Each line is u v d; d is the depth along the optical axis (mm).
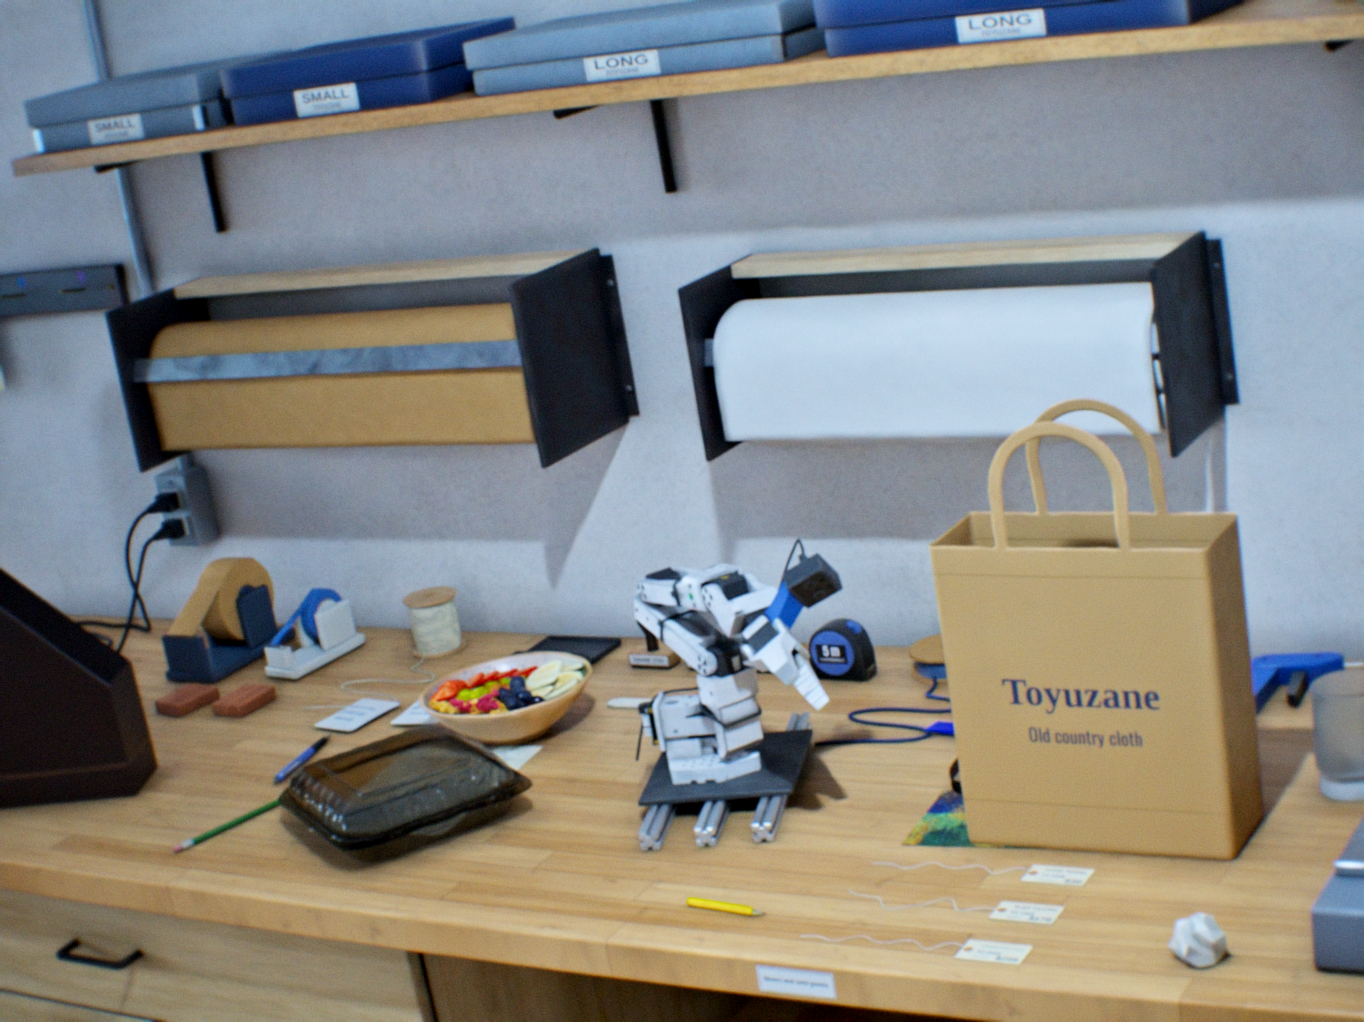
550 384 2708
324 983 2388
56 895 2522
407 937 2260
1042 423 2026
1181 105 2379
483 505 3011
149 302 3042
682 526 2866
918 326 2459
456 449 3004
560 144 2776
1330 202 2331
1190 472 2507
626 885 2241
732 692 2359
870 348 2485
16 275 3287
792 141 2621
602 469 2898
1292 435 2434
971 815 2189
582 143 2760
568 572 2977
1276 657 2456
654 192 2733
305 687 2971
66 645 2726
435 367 2760
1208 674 2018
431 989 2339
